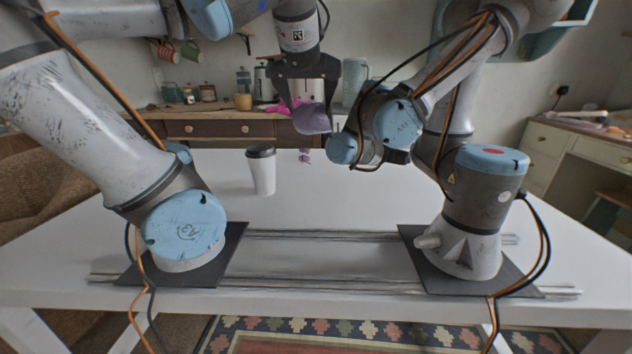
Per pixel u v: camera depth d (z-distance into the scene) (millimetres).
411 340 975
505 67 1422
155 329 351
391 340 977
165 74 1581
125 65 1327
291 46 331
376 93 385
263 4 252
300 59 347
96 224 582
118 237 534
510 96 1493
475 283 375
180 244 269
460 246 379
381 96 346
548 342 960
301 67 359
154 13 275
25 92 175
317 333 1007
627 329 424
